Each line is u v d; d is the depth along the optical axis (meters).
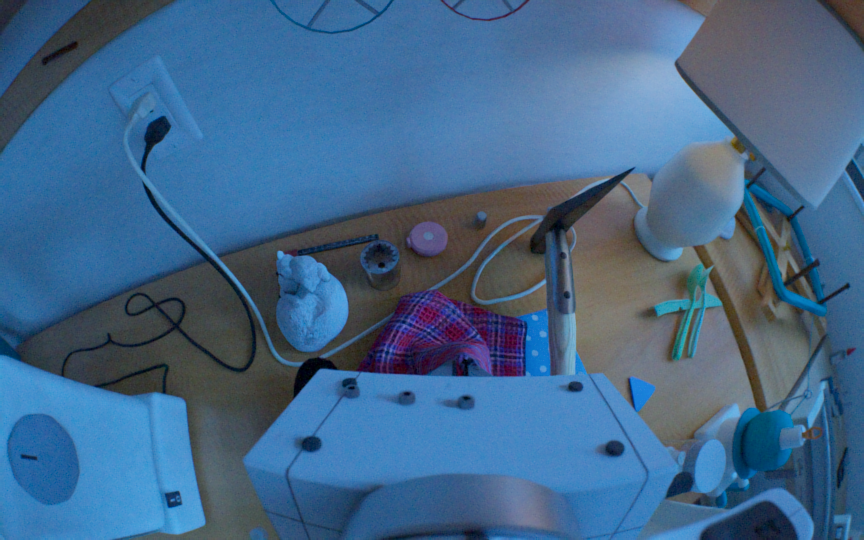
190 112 0.226
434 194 0.475
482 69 0.288
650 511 0.062
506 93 0.325
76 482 0.100
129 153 0.165
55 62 0.078
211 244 0.415
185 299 0.388
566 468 0.068
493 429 0.088
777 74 0.093
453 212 0.446
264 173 0.340
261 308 0.383
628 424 0.081
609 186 0.224
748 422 0.230
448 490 0.056
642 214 0.434
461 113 0.343
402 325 0.333
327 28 0.207
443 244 0.407
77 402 0.144
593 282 0.400
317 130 0.312
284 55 0.218
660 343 0.360
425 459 0.077
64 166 0.177
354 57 0.244
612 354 0.357
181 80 0.191
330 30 0.210
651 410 0.323
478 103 0.333
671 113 0.381
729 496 0.623
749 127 0.149
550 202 0.458
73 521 0.083
